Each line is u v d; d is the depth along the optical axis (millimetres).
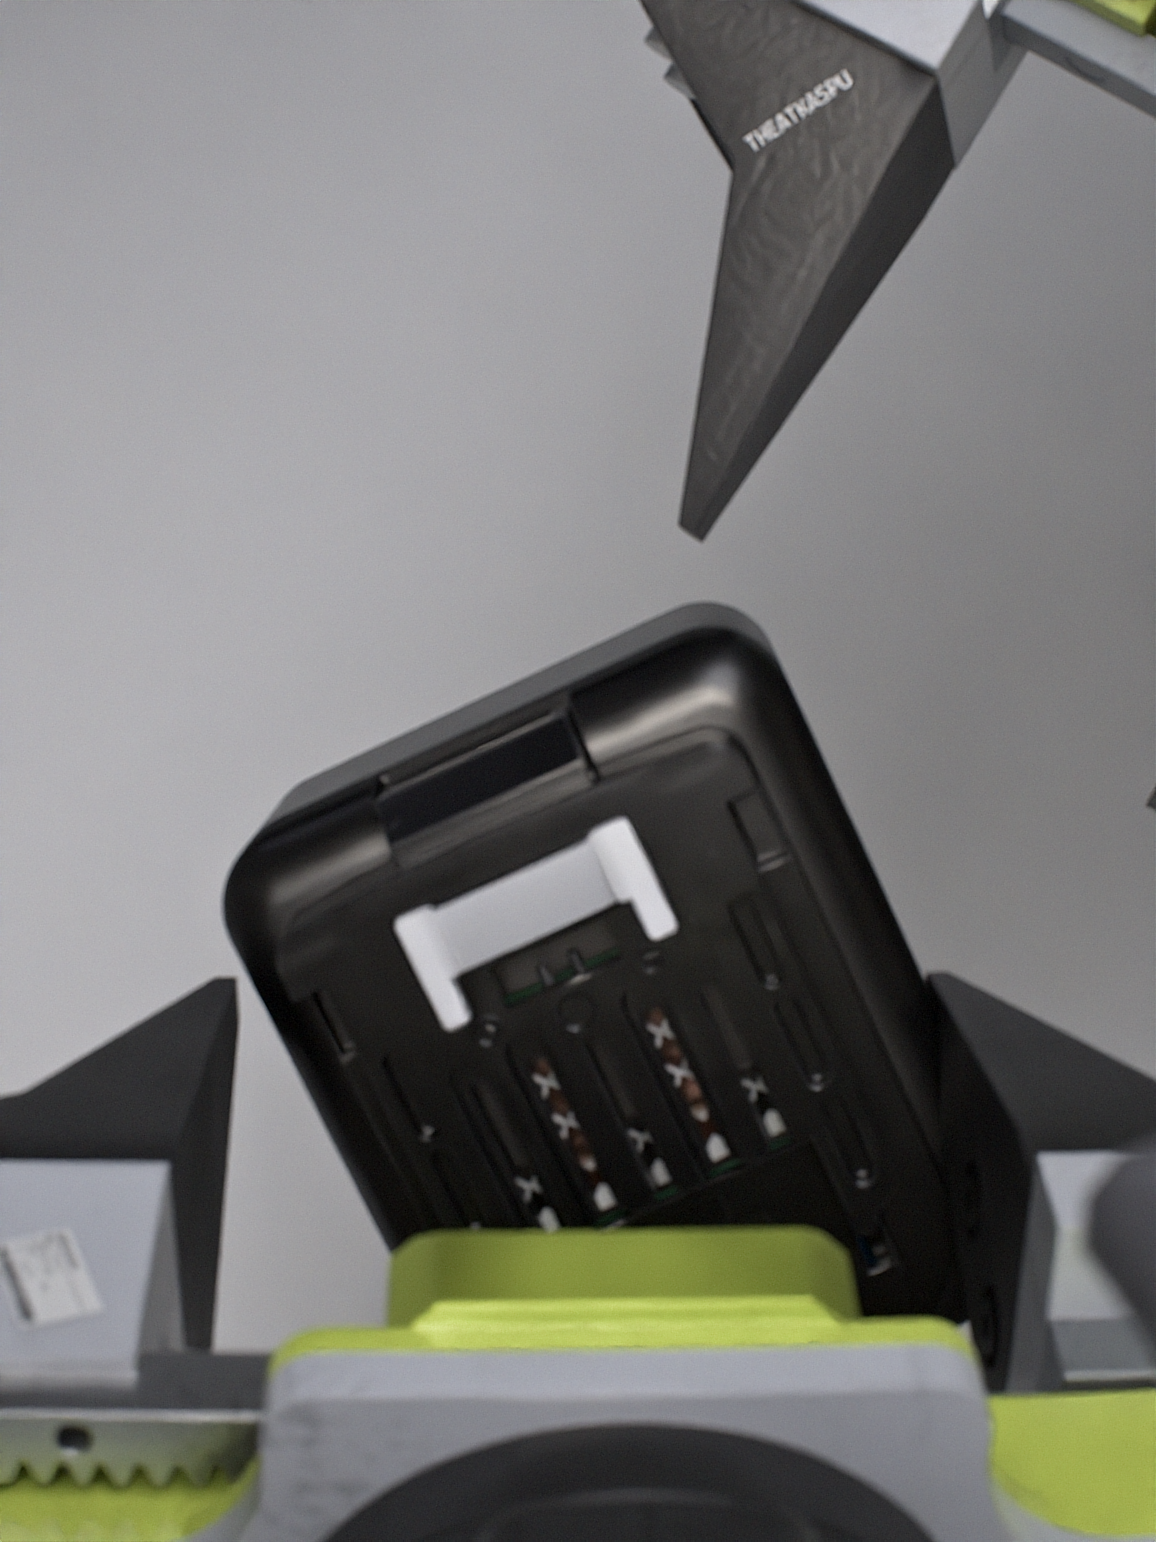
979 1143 260
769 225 309
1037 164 662
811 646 604
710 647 278
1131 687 600
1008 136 665
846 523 617
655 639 293
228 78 672
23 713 596
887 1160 272
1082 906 577
